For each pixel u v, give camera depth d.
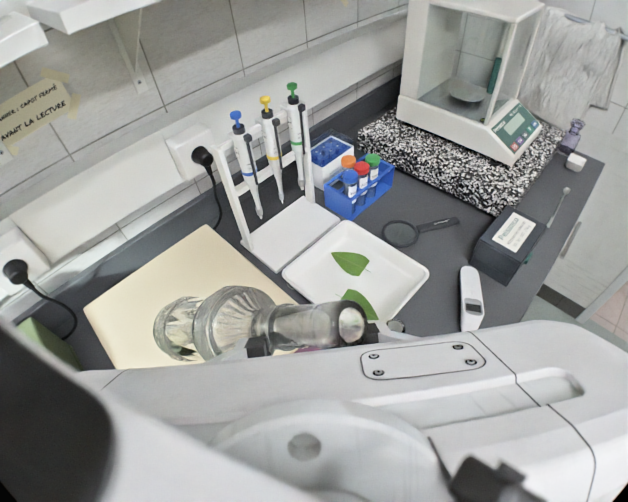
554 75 0.968
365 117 1.113
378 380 0.098
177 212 0.771
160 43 0.586
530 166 0.802
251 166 0.601
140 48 0.566
